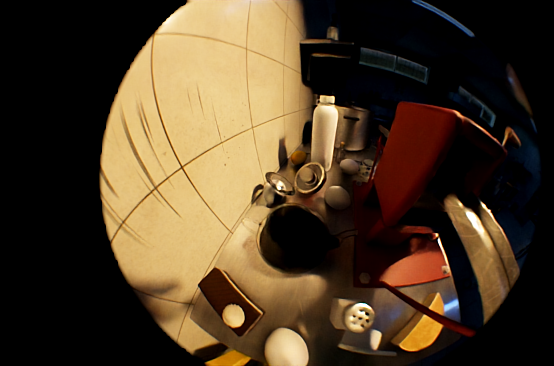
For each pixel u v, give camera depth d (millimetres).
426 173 110
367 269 192
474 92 1595
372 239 217
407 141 150
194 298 94
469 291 371
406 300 97
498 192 452
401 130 168
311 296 157
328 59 532
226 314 74
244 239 229
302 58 421
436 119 89
